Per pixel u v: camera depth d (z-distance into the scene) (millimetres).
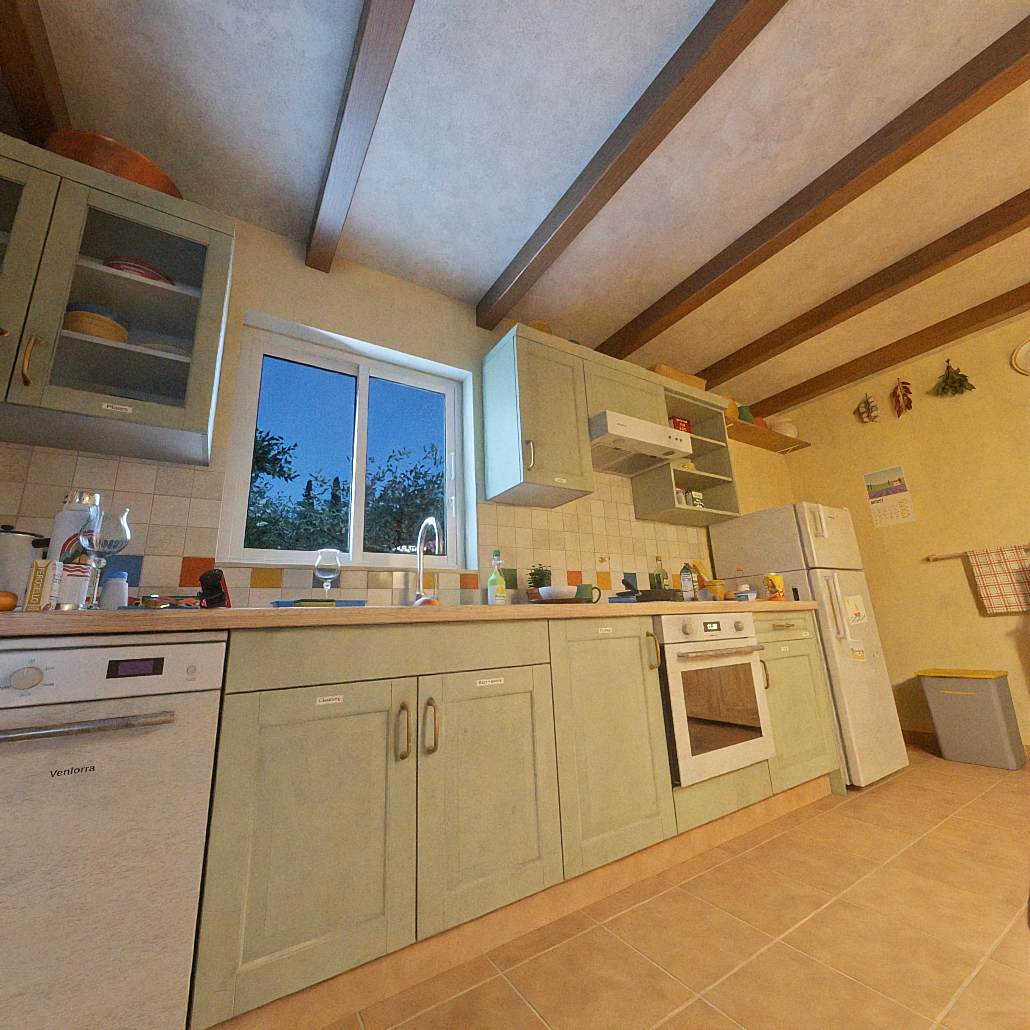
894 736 2448
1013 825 1822
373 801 1130
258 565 1615
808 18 1330
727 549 2884
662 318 2430
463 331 2365
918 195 1913
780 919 1320
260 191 1768
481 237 2021
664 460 2475
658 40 1365
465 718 1299
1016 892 1395
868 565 3308
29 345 1145
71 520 989
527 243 2046
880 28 1360
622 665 1649
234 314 1785
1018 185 1889
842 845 1726
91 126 1522
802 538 2518
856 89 1516
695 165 1745
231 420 1691
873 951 1179
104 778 883
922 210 1986
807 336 2650
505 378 2135
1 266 1190
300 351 2045
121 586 1143
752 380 3342
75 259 1279
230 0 1238
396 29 1225
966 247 2055
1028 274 2399
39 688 862
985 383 2879
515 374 2063
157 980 857
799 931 1266
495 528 2178
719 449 2933
